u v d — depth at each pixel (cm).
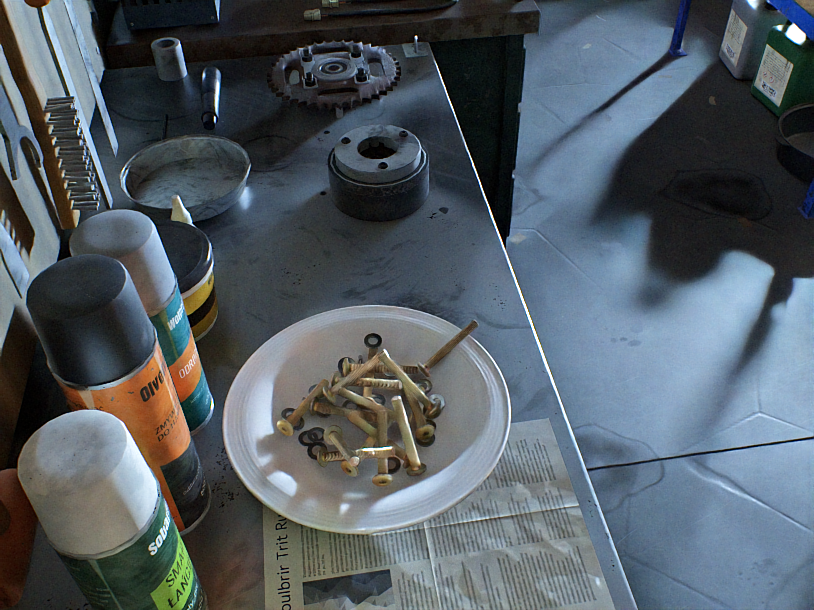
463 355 68.1
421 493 58.5
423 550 58.4
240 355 72.4
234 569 57.6
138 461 43.0
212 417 67.4
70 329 43.9
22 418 67.6
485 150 138.1
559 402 68.1
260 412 64.5
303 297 77.7
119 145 97.2
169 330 58.3
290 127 99.6
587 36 300.0
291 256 82.1
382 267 80.7
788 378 180.0
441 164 93.4
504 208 145.8
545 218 222.3
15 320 66.8
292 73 103.2
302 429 65.2
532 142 249.5
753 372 181.4
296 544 58.9
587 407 174.9
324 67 102.1
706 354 185.5
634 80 276.1
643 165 239.9
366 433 63.1
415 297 77.5
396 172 83.1
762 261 208.3
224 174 92.0
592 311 196.0
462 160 93.9
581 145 248.0
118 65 115.7
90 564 43.6
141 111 102.8
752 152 244.0
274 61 111.8
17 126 59.3
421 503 57.7
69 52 91.7
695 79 276.0
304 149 96.0
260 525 60.1
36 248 73.6
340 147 85.8
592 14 313.2
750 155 242.8
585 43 296.0
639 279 204.0
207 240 71.8
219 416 67.5
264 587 56.6
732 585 145.4
